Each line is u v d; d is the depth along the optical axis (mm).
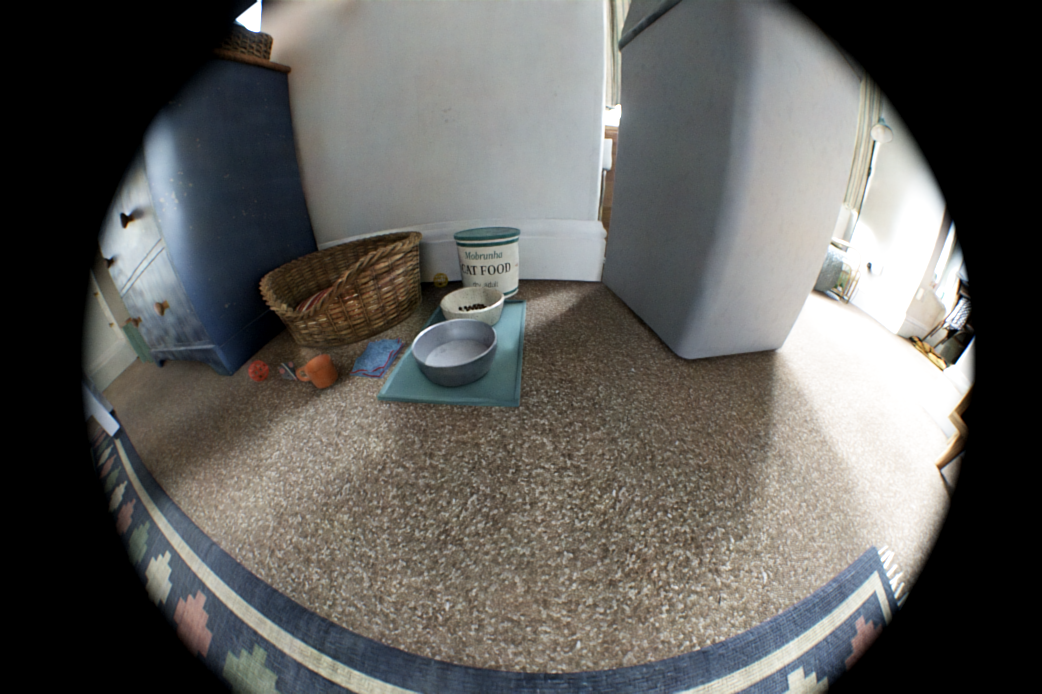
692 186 256
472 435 266
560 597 139
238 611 67
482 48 304
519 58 324
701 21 97
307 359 379
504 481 222
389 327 454
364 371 338
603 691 75
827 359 377
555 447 254
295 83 264
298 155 410
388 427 269
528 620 125
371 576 139
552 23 258
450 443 256
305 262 484
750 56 86
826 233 219
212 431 217
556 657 102
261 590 93
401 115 399
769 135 142
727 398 300
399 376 340
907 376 291
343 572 136
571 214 574
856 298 938
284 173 379
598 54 306
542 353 389
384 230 591
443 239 603
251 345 384
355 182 496
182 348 290
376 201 538
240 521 137
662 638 102
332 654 76
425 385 325
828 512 137
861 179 541
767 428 249
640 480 217
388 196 533
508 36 284
